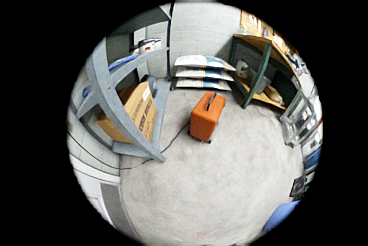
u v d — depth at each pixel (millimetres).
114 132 285
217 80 858
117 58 217
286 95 694
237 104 835
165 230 172
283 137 659
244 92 739
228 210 314
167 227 201
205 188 419
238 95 942
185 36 523
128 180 369
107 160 286
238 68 804
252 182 422
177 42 598
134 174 408
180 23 298
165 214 283
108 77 60
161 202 337
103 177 175
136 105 274
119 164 414
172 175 451
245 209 292
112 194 178
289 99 638
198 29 420
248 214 248
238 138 615
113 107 102
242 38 378
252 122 720
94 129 196
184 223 251
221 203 355
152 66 850
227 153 548
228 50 698
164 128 618
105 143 297
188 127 637
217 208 334
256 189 382
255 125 704
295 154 496
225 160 521
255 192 368
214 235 150
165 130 610
